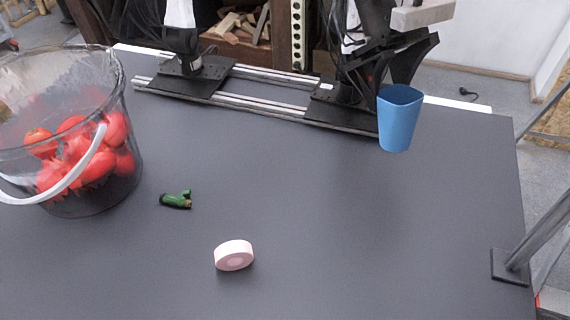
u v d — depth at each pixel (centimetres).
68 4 222.4
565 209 52.0
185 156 89.2
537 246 59.5
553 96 153.1
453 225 74.3
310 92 104.5
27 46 269.9
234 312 64.0
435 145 89.3
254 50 207.1
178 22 92.4
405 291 65.6
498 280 66.5
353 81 59.0
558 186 172.1
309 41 243.1
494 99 215.1
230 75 110.2
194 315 63.9
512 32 208.9
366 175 83.6
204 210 78.5
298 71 216.4
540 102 209.7
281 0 179.1
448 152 87.6
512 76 225.1
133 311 64.7
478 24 212.2
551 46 207.0
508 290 65.2
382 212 76.9
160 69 106.4
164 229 75.6
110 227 76.3
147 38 216.5
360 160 86.7
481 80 227.5
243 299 65.5
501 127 92.8
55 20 295.6
